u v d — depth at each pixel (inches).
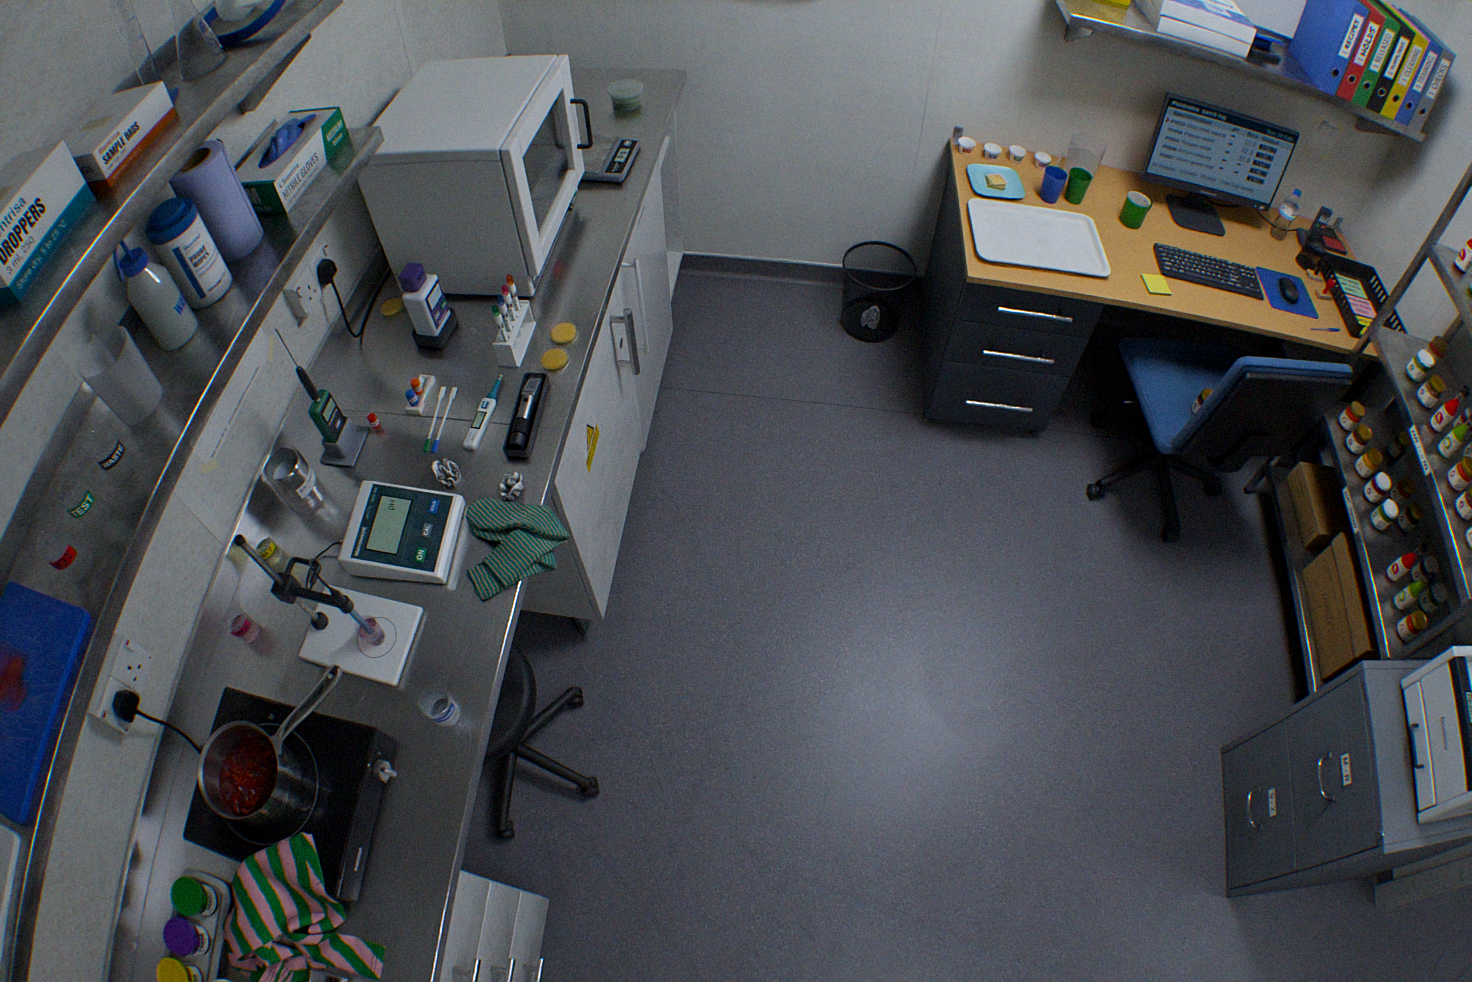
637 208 75.85
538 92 59.03
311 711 41.48
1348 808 53.15
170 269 37.28
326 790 42.49
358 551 51.72
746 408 106.33
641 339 90.50
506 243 62.46
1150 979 65.59
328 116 46.82
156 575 43.84
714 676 86.34
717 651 87.94
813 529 96.38
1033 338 87.82
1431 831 46.36
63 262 25.76
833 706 84.39
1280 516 88.57
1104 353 112.72
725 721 83.54
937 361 97.27
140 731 41.61
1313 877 57.24
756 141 99.58
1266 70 65.86
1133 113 85.59
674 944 70.42
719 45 87.88
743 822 77.51
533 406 60.52
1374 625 68.92
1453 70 59.57
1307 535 84.92
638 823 77.36
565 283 69.26
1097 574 92.63
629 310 72.73
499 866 74.31
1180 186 83.96
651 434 104.03
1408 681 53.02
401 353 65.02
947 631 89.00
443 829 44.02
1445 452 58.67
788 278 119.52
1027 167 91.46
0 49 22.79
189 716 46.52
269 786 41.11
